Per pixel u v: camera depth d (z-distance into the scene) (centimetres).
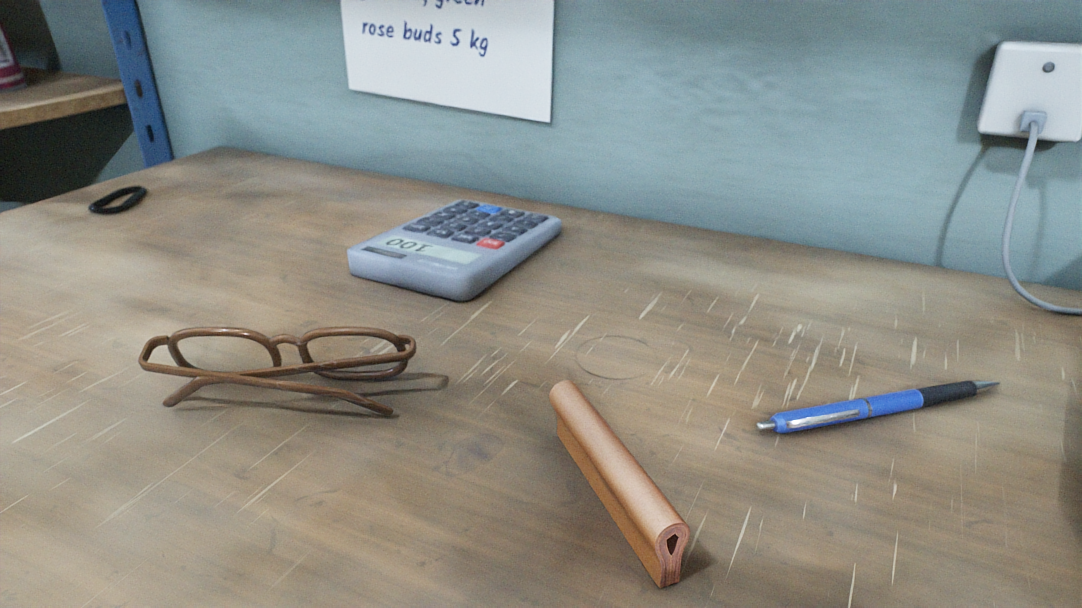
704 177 59.2
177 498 32.3
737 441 35.9
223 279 51.4
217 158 76.6
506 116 64.6
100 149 90.9
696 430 36.6
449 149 68.7
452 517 31.3
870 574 28.8
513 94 62.9
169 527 30.7
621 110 59.8
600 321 46.4
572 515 31.4
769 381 40.5
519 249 53.2
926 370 41.7
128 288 50.1
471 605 27.4
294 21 70.2
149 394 39.2
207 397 39.0
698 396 39.2
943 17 47.9
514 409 38.0
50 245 56.5
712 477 33.6
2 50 74.8
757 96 54.9
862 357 42.8
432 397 39.0
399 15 64.5
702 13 54.1
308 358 39.0
